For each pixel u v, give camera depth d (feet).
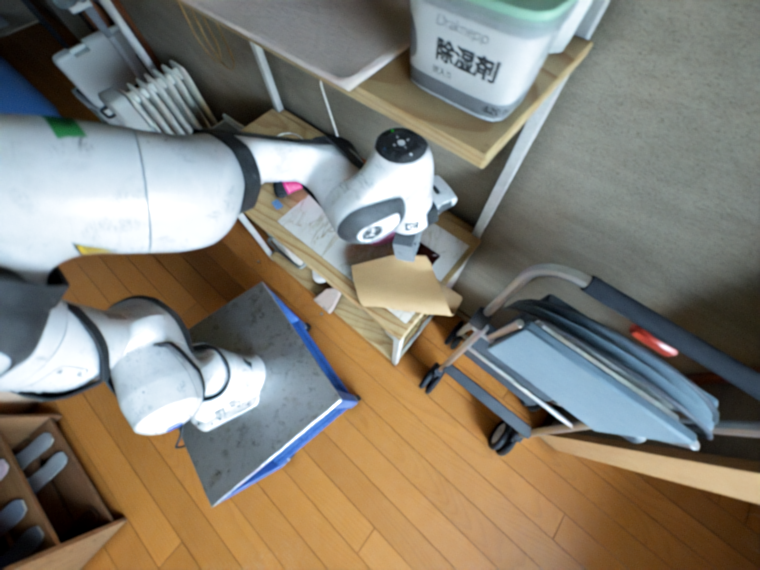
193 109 4.991
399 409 4.212
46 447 3.910
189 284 5.121
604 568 3.445
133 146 0.731
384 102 1.101
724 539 3.537
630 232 1.893
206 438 2.448
